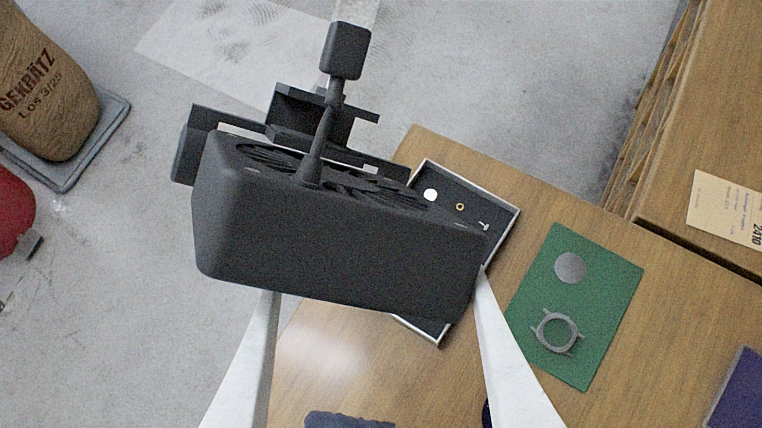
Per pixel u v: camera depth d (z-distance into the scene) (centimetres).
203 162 21.4
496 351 17.0
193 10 200.6
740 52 69.9
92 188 172.3
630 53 179.9
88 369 148.3
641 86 174.3
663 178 63.0
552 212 62.2
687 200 61.7
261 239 15.9
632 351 55.4
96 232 165.8
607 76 176.6
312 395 55.9
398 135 172.2
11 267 162.8
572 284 58.5
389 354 57.1
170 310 154.2
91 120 174.0
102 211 168.6
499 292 59.0
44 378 147.7
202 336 150.6
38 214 169.9
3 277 161.6
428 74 180.9
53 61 148.2
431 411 54.5
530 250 60.6
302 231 16.2
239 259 15.8
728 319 55.8
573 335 55.7
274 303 19.5
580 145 166.9
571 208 62.3
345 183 19.8
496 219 61.8
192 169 23.6
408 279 17.8
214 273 15.7
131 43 196.6
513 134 169.8
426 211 19.6
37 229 167.7
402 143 67.1
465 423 53.8
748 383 51.9
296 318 59.3
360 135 173.1
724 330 55.3
